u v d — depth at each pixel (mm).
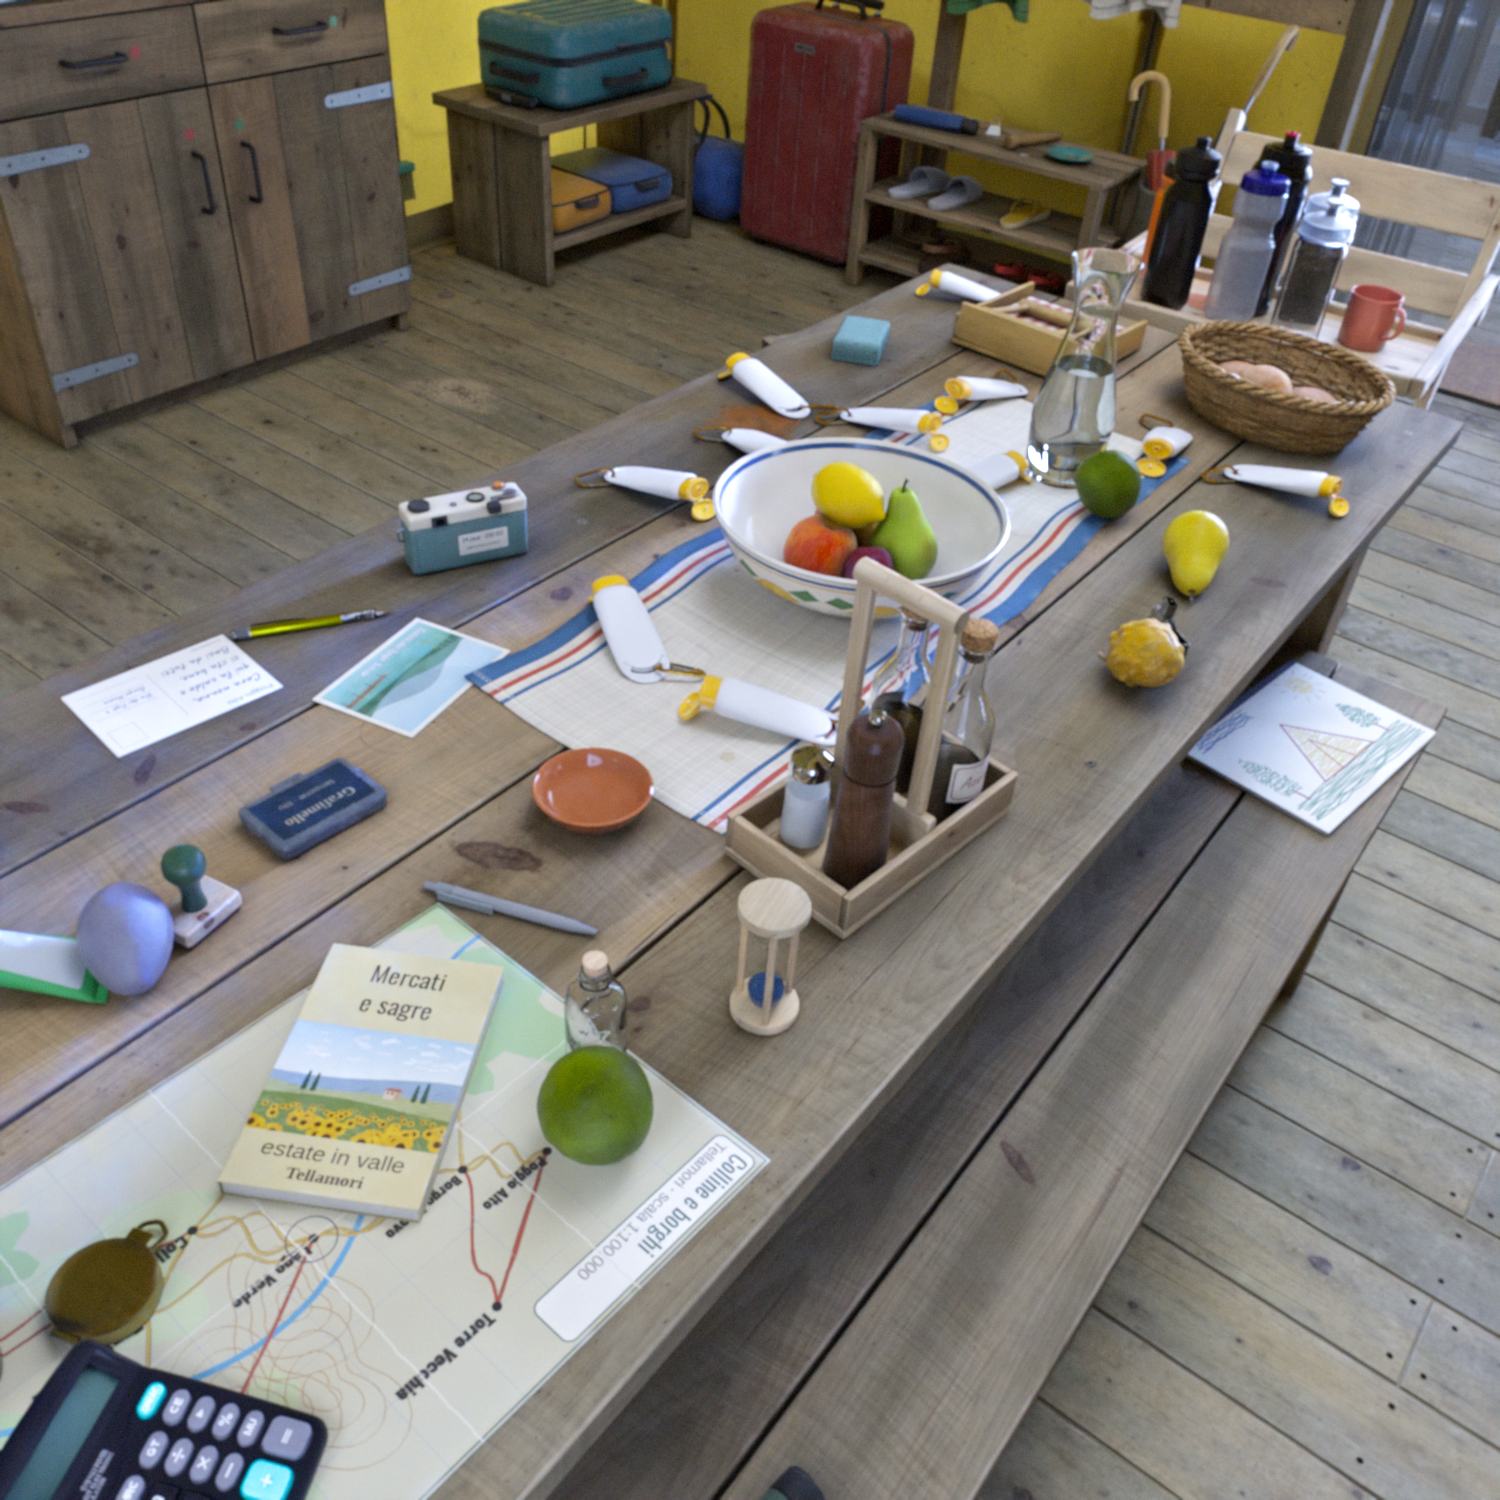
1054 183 4054
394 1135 822
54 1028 887
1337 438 1650
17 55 2607
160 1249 772
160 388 3147
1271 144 1940
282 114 3099
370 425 3235
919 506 1305
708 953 973
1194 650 1320
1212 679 1283
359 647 1238
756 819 1052
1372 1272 1653
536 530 1419
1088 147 3805
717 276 4151
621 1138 792
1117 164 3688
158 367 3121
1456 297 2231
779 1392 1042
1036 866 1066
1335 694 1808
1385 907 2157
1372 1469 1469
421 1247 783
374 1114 833
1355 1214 1715
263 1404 693
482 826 1062
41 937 913
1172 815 1604
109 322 2981
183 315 3115
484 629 1272
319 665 1212
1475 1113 1850
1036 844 1086
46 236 2795
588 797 1085
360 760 1115
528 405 3372
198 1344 731
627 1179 826
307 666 1210
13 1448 647
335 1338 738
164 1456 668
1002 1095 1272
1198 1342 1570
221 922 963
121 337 3018
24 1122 831
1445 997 2014
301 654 1224
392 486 3012
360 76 3216
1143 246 2249
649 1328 754
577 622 1288
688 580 1359
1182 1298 1611
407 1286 764
